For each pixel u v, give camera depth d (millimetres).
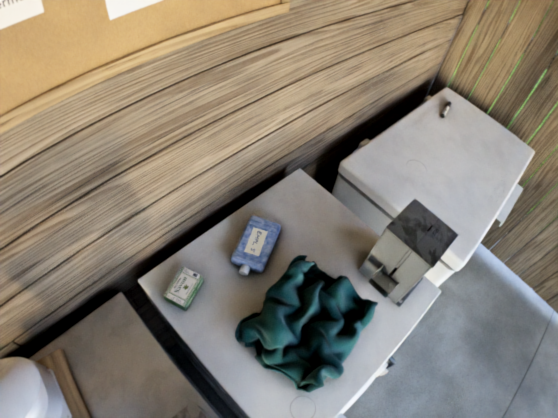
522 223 1739
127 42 465
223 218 1089
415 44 1244
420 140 1304
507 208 1185
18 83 380
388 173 1181
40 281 658
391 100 1459
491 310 1853
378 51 1075
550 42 1165
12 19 320
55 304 741
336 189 1286
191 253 920
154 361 753
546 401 1553
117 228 750
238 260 891
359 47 976
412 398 1549
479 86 1537
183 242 1006
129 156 643
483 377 1625
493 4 1257
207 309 840
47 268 654
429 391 1573
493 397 1564
